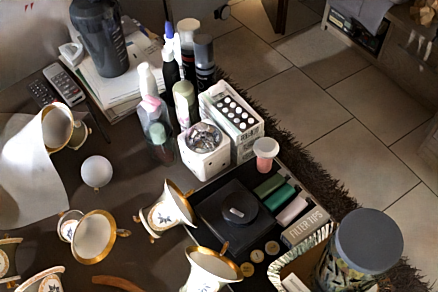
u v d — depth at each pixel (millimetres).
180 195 656
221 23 1559
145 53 826
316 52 1459
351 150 1250
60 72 812
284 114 1324
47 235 662
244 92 1375
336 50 1462
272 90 1375
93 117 761
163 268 627
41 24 930
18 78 1012
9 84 1011
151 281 619
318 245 625
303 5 1601
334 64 1427
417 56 1198
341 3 1304
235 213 606
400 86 1365
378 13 1201
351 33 1396
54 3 916
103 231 637
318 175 1200
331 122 1302
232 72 1423
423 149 1194
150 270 627
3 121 785
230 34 1524
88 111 780
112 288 617
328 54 1453
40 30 940
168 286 614
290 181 666
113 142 740
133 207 677
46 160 652
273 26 1504
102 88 770
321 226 637
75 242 629
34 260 643
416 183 1188
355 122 1300
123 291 614
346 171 1216
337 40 1489
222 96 666
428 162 1206
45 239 659
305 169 1210
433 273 1061
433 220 1131
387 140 1263
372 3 1200
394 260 454
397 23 1174
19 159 648
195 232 647
